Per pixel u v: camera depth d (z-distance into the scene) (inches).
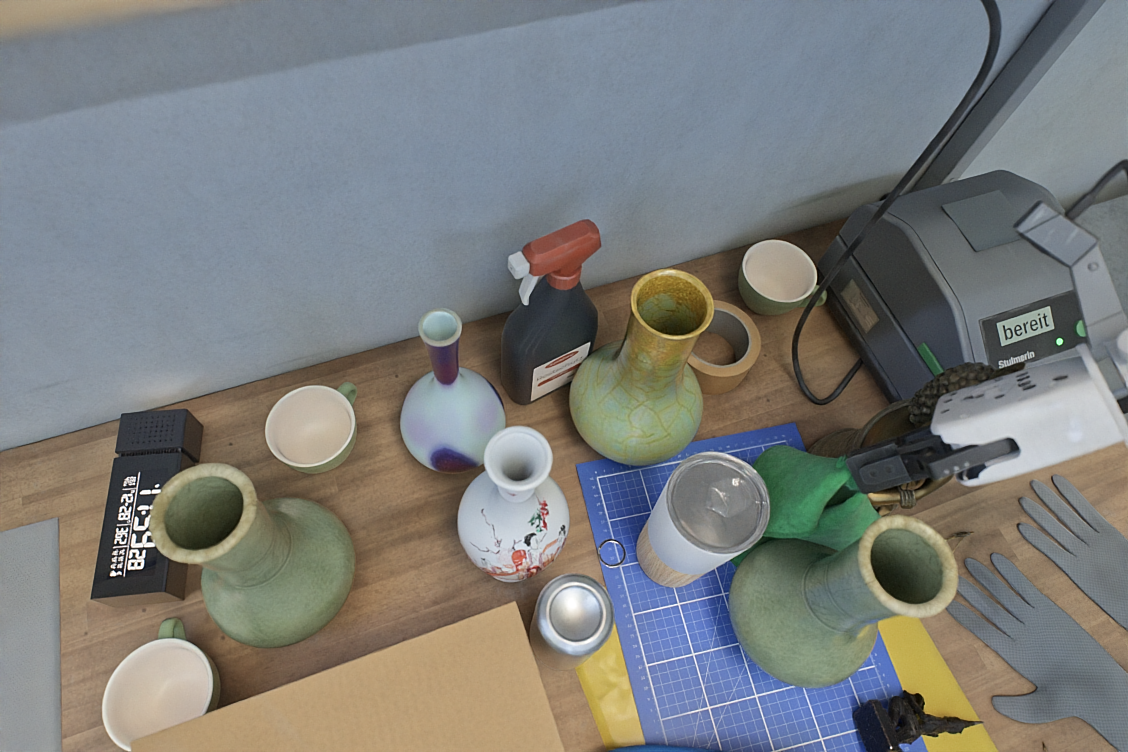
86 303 24.71
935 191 31.66
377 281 29.41
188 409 31.67
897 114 32.16
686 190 31.53
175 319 27.06
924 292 29.34
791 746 26.82
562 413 32.63
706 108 27.23
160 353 28.52
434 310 23.23
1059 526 31.30
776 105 28.56
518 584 29.04
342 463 30.95
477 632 22.20
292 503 26.16
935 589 19.88
